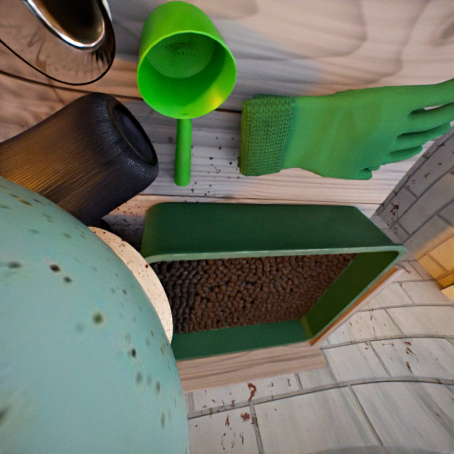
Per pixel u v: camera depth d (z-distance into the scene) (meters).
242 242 0.291
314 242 0.314
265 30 0.218
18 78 0.214
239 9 0.205
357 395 0.546
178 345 0.477
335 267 0.420
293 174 0.338
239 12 0.206
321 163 0.273
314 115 0.234
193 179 0.311
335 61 0.247
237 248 0.282
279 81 0.251
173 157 0.286
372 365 0.598
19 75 0.210
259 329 0.530
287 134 0.239
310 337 0.534
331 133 0.243
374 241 0.339
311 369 0.535
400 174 0.379
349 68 0.255
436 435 0.551
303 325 0.551
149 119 0.252
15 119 0.229
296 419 0.490
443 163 0.844
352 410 0.526
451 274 0.823
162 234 0.277
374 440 0.509
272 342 0.518
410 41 0.253
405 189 0.951
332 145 0.253
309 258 0.391
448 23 0.254
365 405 0.538
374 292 0.412
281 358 0.526
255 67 0.237
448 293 0.805
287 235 0.315
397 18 0.237
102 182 0.188
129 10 0.193
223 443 0.444
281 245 0.299
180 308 0.413
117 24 0.197
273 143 0.243
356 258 0.420
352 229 0.351
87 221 0.217
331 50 0.240
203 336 0.497
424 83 0.285
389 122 0.232
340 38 0.234
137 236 0.361
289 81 0.252
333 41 0.235
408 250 0.936
